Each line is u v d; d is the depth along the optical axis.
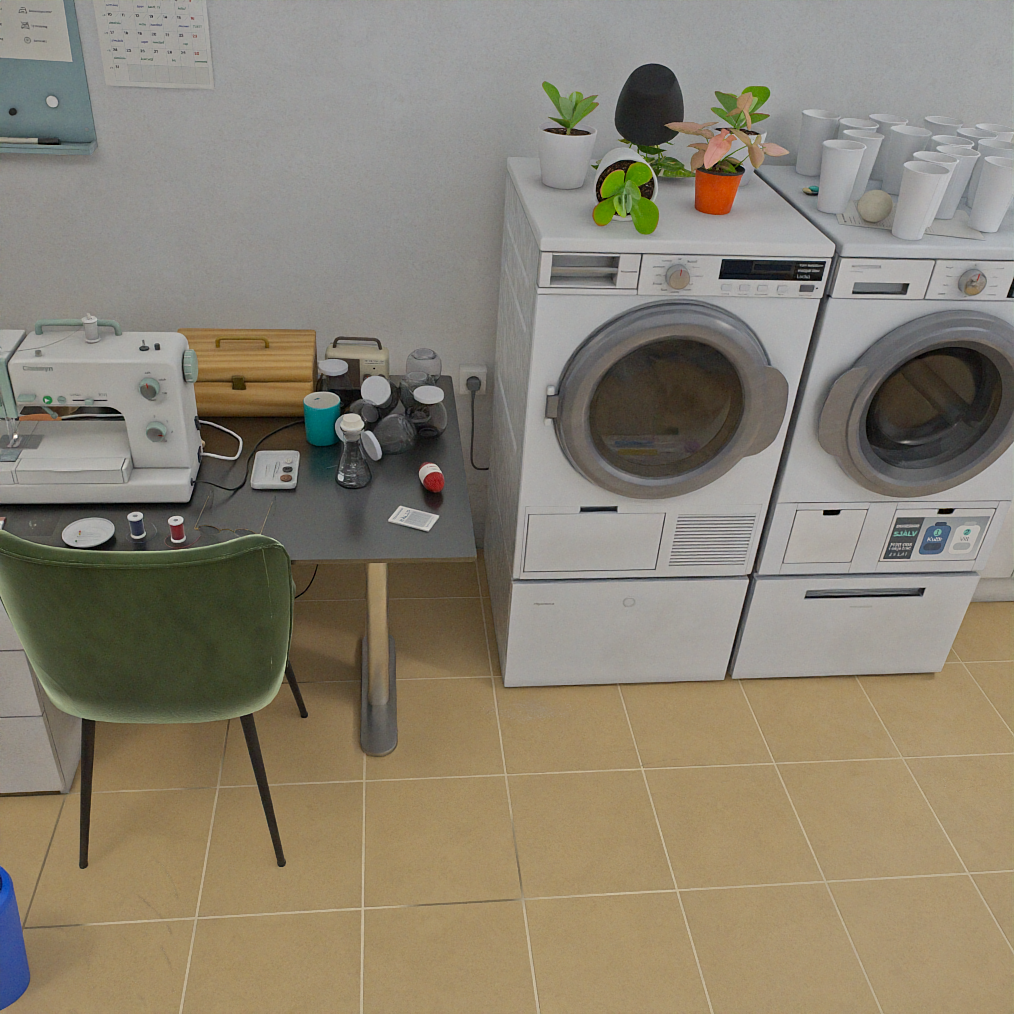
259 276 2.526
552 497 2.240
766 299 2.020
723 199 2.058
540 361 2.045
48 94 2.227
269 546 1.663
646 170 1.908
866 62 2.387
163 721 1.841
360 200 2.445
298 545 1.845
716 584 2.438
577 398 2.055
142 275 2.493
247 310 2.573
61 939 1.930
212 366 2.161
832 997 1.925
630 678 2.590
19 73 2.197
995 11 2.353
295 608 2.795
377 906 2.031
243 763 2.321
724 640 2.548
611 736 2.460
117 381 1.819
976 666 2.761
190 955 1.920
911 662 2.668
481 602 2.868
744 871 2.154
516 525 2.281
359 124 2.345
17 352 1.801
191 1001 1.844
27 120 2.252
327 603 2.822
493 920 2.020
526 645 2.486
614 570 2.382
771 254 1.960
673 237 1.940
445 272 2.572
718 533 2.350
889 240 2.005
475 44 2.273
